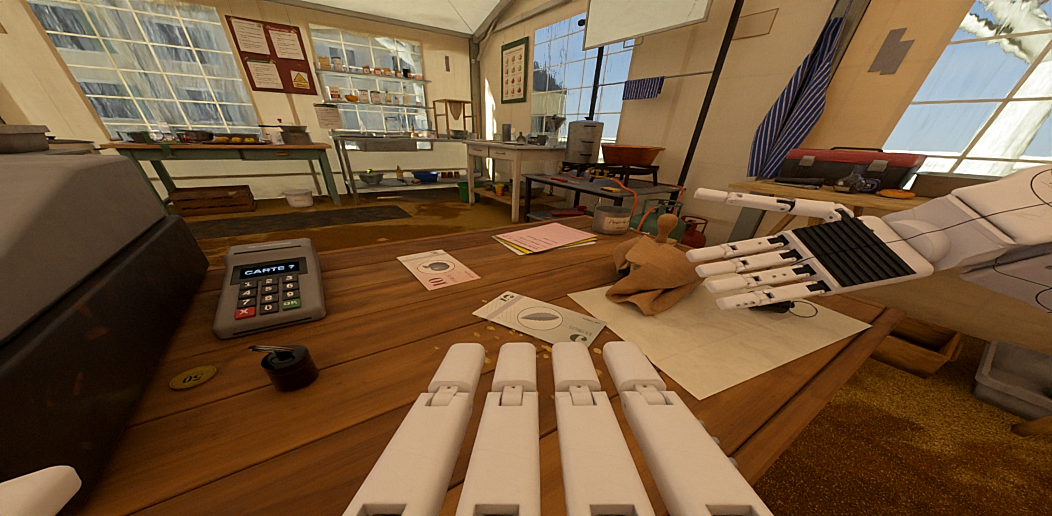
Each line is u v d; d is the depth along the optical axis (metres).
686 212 2.317
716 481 0.061
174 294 0.291
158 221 0.332
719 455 0.068
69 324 0.172
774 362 0.269
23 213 0.182
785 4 1.595
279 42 2.991
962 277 0.290
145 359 0.223
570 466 0.066
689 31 1.980
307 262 0.361
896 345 1.171
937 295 1.448
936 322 1.474
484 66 3.920
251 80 3.017
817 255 0.272
